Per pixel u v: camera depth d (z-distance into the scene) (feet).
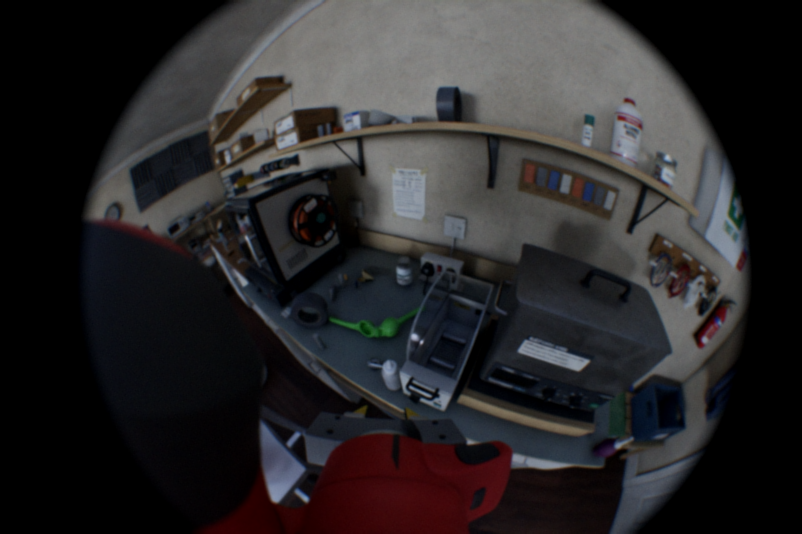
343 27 1.144
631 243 1.394
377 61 1.486
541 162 1.558
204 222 5.539
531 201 1.869
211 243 4.442
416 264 2.995
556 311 0.751
